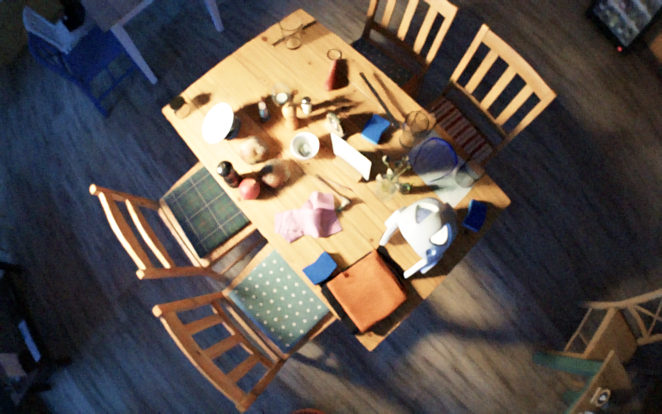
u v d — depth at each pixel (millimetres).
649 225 1962
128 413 1732
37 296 1887
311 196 1250
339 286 1157
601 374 1067
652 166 2078
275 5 2358
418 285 1182
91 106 2202
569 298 1870
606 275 1892
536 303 1872
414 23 2313
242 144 1253
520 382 1764
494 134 2114
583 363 1293
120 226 1121
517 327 1844
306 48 1393
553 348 1802
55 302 1882
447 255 1203
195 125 1320
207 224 1495
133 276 1931
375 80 1355
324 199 1229
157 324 1869
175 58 2266
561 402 1708
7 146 2164
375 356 1832
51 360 1602
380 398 1776
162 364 1816
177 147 2107
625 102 2214
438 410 1749
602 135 2129
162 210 1585
